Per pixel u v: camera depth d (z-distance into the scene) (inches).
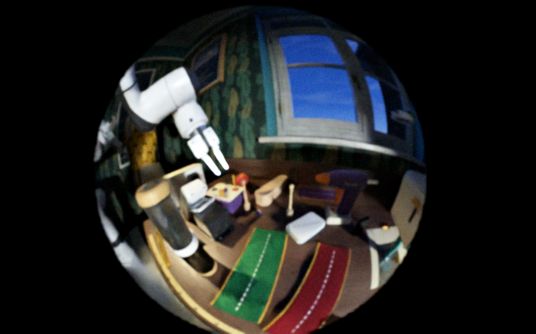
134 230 9.71
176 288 2.48
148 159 16.09
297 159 19.71
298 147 18.85
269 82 19.11
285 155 20.57
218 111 24.21
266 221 11.65
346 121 16.73
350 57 7.20
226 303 2.78
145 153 14.98
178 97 5.19
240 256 7.27
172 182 13.08
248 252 7.69
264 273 5.64
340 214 9.19
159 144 31.46
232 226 10.74
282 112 22.82
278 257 7.01
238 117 22.28
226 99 21.90
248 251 7.79
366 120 13.54
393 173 8.59
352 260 4.39
